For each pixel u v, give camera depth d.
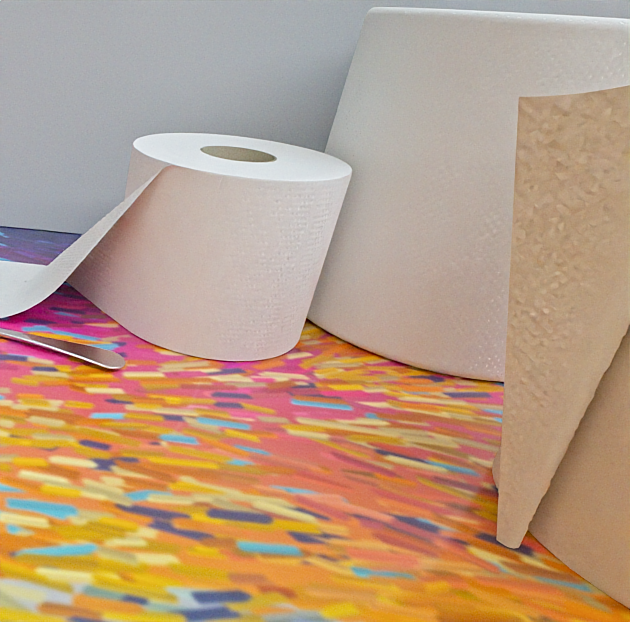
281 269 0.366
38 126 0.552
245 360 0.393
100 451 0.307
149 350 0.400
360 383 0.380
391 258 0.387
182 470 0.298
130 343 0.407
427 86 0.351
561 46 0.309
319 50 0.497
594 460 0.247
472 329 0.375
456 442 0.331
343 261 0.414
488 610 0.237
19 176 0.575
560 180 0.230
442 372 0.392
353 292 0.411
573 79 0.311
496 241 0.352
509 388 0.255
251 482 0.293
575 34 0.305
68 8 0.506
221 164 0.366
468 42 0.331
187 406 0.346
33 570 0.240
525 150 0.237
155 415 0.337
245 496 0.285
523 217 0.241
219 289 0.372
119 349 0.399
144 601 0.231
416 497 0.291
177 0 0.494
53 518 0.265
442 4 0.472
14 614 0.223
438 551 0.262
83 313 0.442
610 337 0.230
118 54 0.517
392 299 0.392
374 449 0.322
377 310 0.401
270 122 0.526
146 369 0.379
